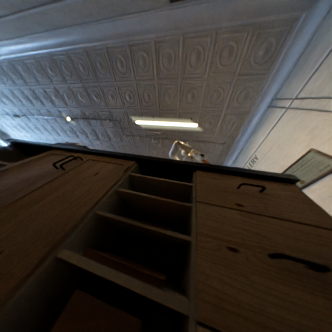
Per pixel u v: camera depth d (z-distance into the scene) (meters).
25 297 0.204
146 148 3.383
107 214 0.336
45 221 0.301
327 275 0.204
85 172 0.503
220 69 1.707
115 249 0.499
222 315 0.166
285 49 1.409
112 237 0.460
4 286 0.192
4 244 0.253
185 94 2.068
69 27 1.688
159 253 0.621
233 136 2.406
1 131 4.976
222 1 1.222
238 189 0.399
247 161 2.120
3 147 0.812
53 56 2.187
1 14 1.450
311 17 1.195
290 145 1.289
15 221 0.301
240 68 1.638
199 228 0.278
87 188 0.412
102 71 2.157
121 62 1.968
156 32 1.584
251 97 1.852
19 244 0.253
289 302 0.177
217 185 0.417
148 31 1.595
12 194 0.379
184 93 2.066
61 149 0.707
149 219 0.635
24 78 2.727
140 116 2.651
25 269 0.211
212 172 0.492
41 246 0.244
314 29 1.190
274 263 0.219
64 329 0.191
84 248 0.323
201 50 1.612
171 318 0.437
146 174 0.658
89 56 2.029
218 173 0.485
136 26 1.573
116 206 0.455
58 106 3.091
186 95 2.080
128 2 1.273
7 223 0.296
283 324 0.159
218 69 1.712
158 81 2.029
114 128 3.132
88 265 0.232
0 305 0.181
